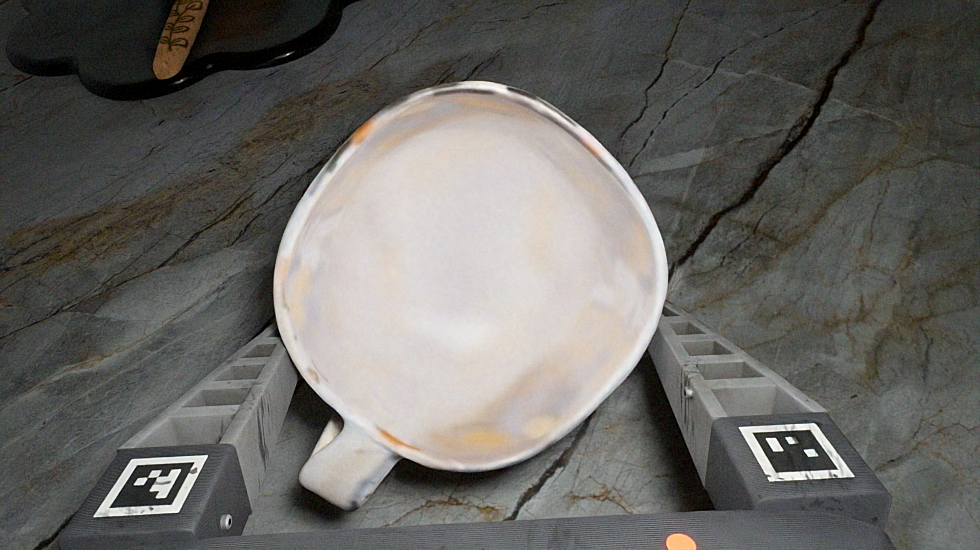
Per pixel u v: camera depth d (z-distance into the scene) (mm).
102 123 462
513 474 283
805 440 126
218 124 449
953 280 319
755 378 147
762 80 421
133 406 322
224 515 126
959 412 280
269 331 181
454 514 275
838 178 365
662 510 268
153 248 385
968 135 375
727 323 317
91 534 114
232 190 408
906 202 351
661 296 167
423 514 277
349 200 190
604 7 487
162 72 446
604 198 181
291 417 310
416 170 199
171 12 486
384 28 499
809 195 360
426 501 280
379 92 452
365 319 204
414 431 180
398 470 289
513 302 214
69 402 327
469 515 275
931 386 288
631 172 384
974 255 327
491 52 467
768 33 449
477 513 275
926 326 306
